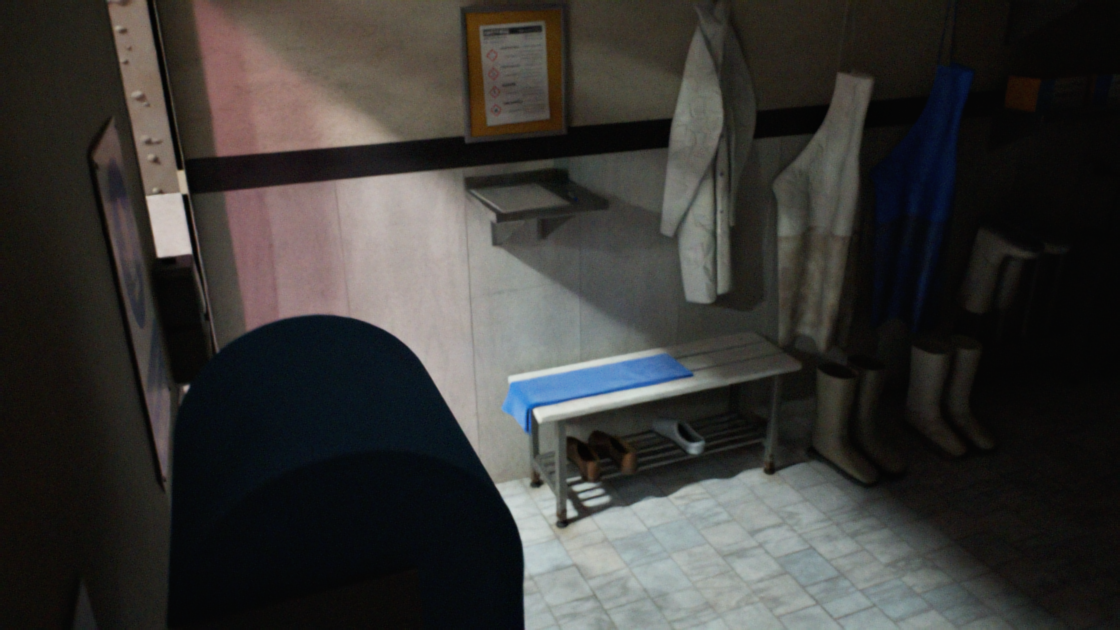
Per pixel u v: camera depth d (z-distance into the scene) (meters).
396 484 0.444
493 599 0.495
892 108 3.256
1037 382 3.868
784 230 3.203
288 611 0.424
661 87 2.871
